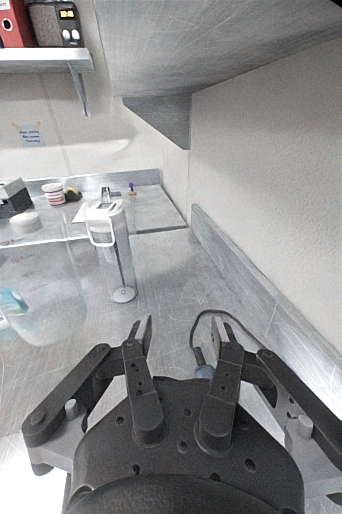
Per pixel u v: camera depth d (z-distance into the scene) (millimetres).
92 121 1144
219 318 166
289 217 329
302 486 68
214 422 77
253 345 393
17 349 411
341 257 256
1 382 360
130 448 77
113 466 72
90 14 926
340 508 230
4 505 232
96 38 970
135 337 144
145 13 147
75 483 69
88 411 110
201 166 673
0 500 236
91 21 938
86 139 1188
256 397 322
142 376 102
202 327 433
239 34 197
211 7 144
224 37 201
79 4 904
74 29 840
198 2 137
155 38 192
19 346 416
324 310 291
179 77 381
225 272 547
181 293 519
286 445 89
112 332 433
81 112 1114
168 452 75
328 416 86
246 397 322
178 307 482
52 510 228
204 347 395
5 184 951
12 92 1025
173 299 504
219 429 74
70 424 92
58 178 1258
